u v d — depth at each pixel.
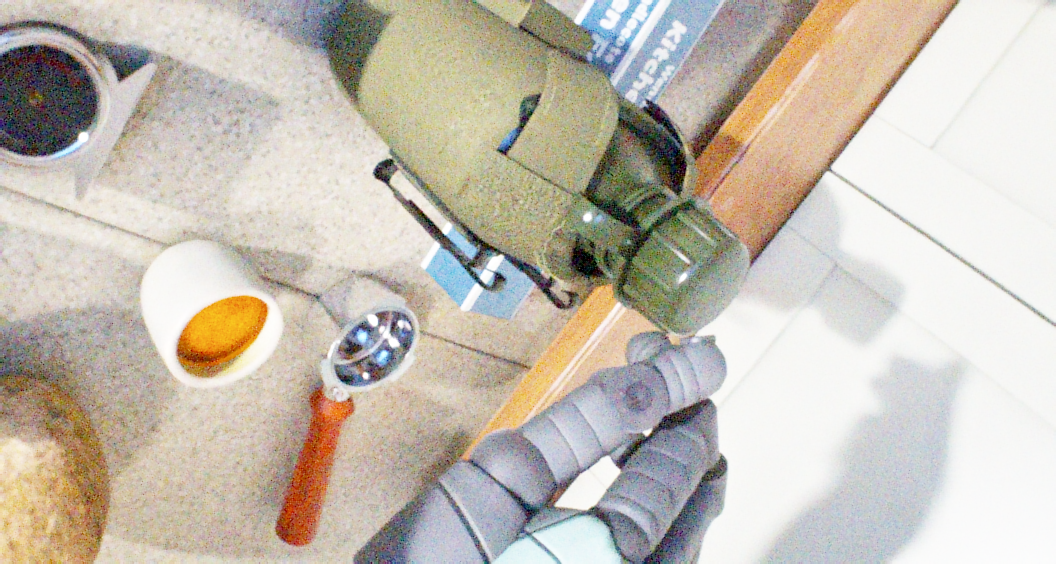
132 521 0.540
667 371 0.224
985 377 0.566
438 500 0.202
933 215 0.603
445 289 0.548
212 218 0.448
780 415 0.635
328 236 0.504
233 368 0.444
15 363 0.424
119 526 0.535
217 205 0.446
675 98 0.622
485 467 0.208
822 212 0.648
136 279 0.441
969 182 0.595
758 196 0.619
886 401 0.597
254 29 0.401
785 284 0.649
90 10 0.350
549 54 0.343
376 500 0.692
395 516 0.206
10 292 0.401
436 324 0.609
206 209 0.443
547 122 0.328
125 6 0.358
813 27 0.575
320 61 0.433
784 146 0.600
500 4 0.399
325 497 0.649
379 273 0.546
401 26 0.375
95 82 0.349
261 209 0.464
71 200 0.394
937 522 0.559
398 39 0.372
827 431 0.614
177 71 0.390
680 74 0.610
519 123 0.333
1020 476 0.539
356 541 0.710
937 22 0.632
